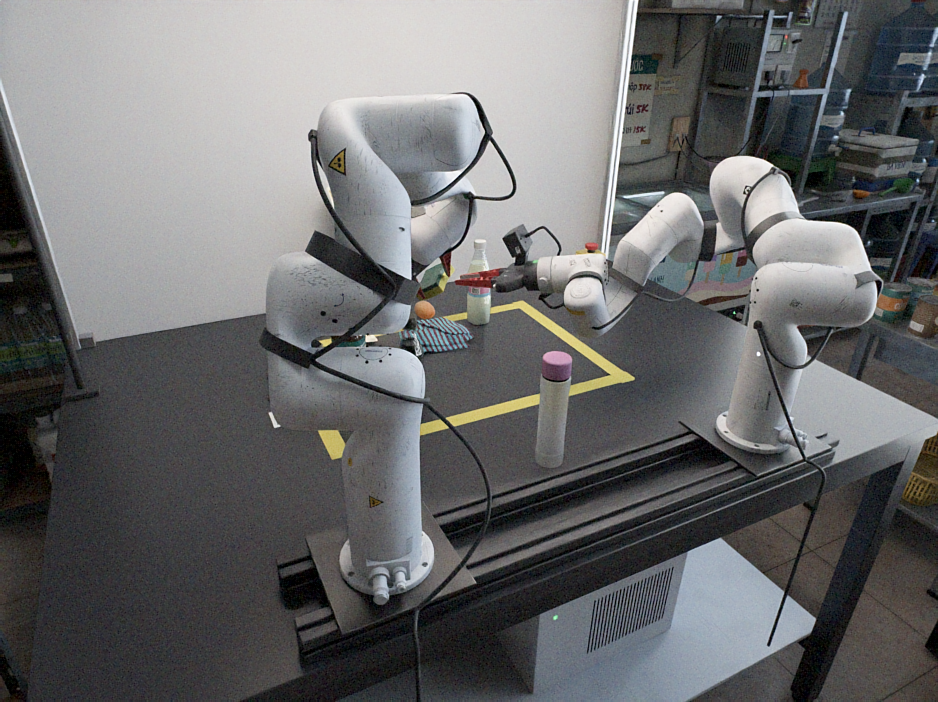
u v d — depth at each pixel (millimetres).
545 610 944
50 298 1219
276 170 1550
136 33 1314
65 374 1390
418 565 839
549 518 1003
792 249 1035
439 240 1069
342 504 1027
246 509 1014
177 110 1404
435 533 906
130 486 1061
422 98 718
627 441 1189
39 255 1180
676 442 1118
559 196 1950
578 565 917
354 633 792
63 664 769
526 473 1102
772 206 1092
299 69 1479
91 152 1366
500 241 1923
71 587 873
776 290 973
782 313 980
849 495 2415
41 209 1369
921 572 2079
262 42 1422
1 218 2117
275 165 1544
